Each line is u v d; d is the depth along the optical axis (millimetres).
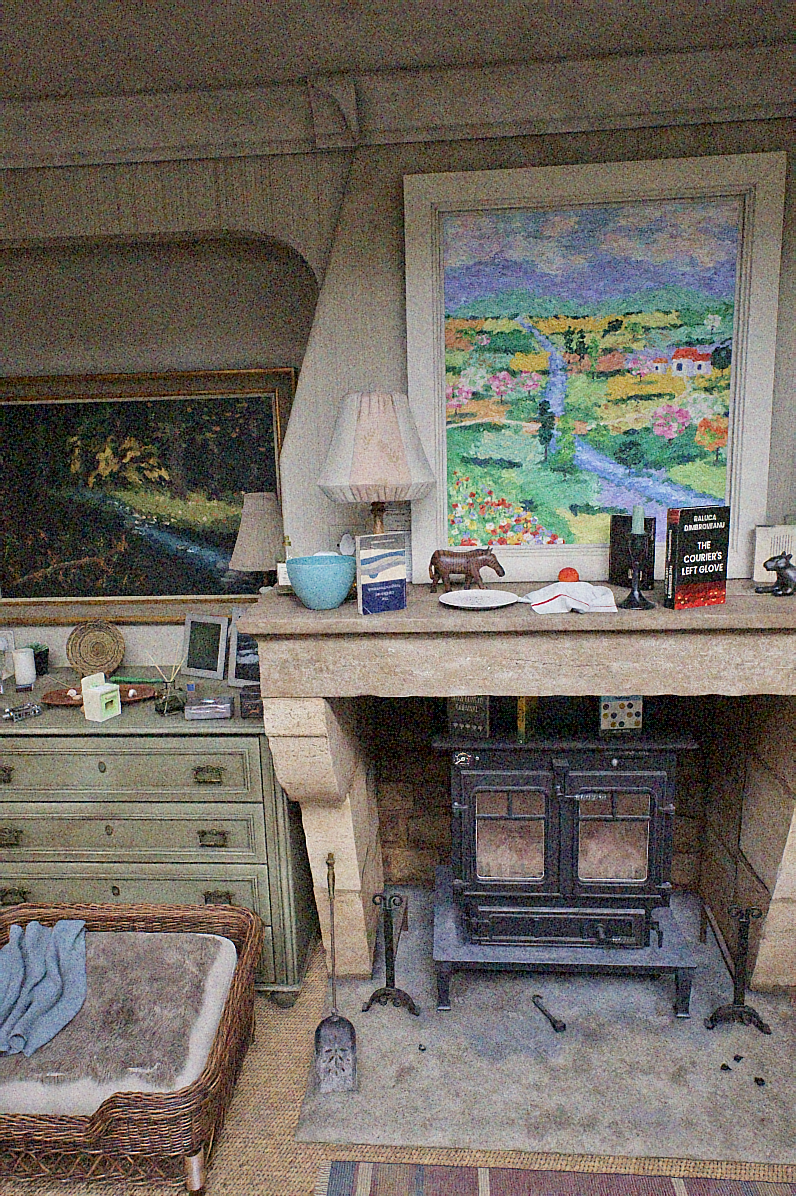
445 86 2040
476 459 2271
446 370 2236
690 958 2470
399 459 2001
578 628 1882
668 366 2190
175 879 2520
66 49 1867
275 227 2254
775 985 2580
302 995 2663
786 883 2398
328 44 1875
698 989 2610
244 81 2055
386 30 1818
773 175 2072
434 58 1961
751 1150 2043
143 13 1718
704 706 2982
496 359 2221
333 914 2395
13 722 2482
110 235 2301
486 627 1895
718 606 1931
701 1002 2552
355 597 2152
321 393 2311
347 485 1990
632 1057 2340
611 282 2165
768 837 2463
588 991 2612
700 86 2038
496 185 2126
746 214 2102
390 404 2009
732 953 2748
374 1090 2250
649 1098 2199
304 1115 2183
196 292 2818
